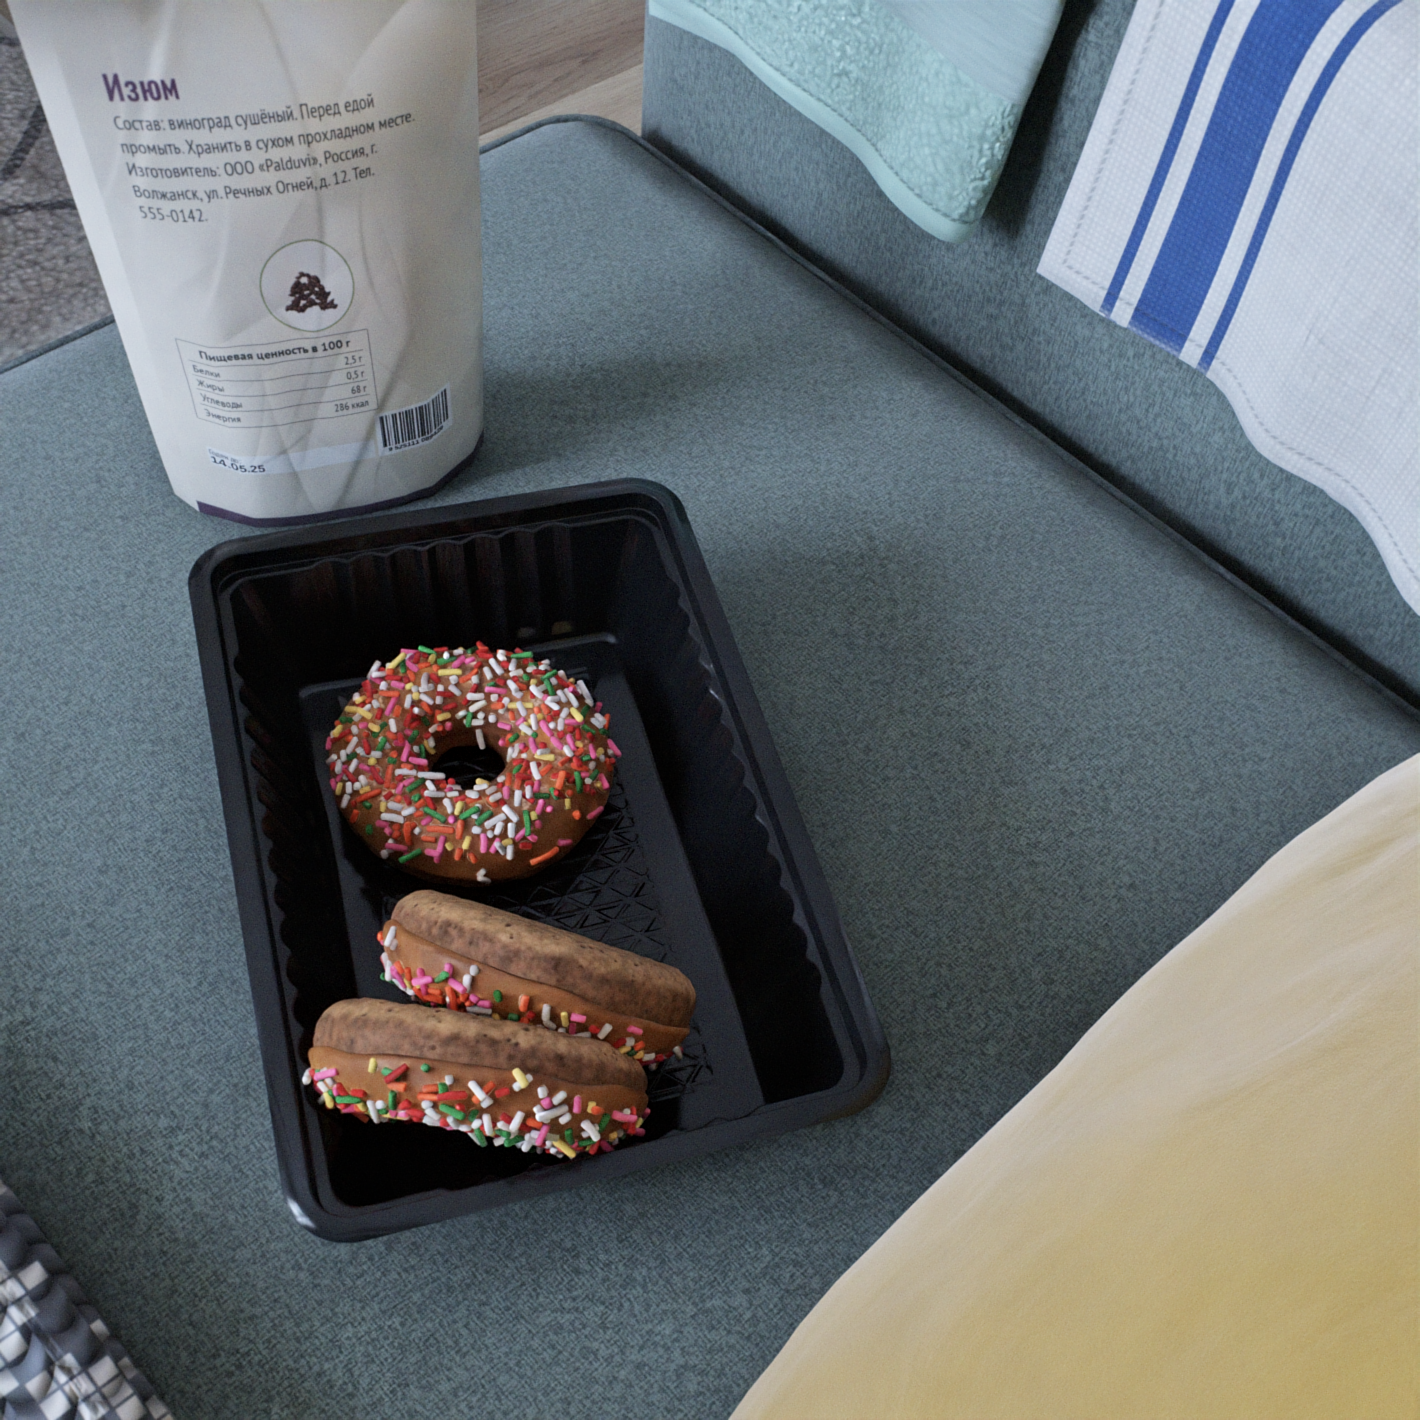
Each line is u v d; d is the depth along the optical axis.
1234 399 0.567
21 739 0.510
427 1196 0.396
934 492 0.605
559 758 0.489
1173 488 0.626
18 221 1.307
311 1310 0.420
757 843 0.469
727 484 0.598
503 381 0.619
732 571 0.575
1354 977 0.306
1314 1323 0.219
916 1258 0.344
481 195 0.680
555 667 0.543
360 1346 0.416
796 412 0.623
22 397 0.593
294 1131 0.395
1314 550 0.592
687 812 0.508
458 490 0.585
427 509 0.512
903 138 0.590
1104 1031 0.388
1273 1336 0.224
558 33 1.534
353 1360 0.414
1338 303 0.509
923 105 0.578
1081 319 0.614
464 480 0.588
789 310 0.656
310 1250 0.429
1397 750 0.555
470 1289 0.427
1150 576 0.590
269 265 0.487
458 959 0.398
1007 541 0.594
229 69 0.448
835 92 0.610
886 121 0.596
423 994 0.408
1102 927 0.505
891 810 0.523
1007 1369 0.273
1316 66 0.478
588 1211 0.441
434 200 0.497
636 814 0.513
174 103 0.449
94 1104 0.446
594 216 0.678
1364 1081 0.264
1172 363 0.593
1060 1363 0.262
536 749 0.489
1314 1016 0.301
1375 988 0.294
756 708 0.479
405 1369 0.414
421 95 0.472
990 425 0.633
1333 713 0.562
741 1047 0.471
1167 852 0.523
